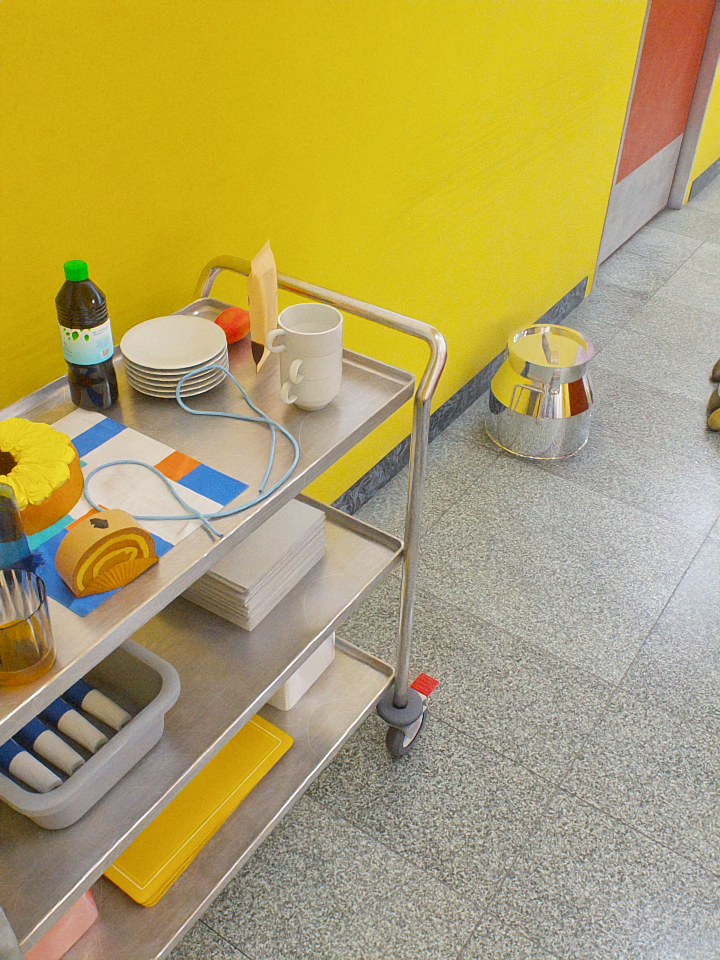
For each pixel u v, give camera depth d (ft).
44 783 3.716
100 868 3.518
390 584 7.291
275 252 5.639
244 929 5.164
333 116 5.610
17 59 3.719
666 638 6.906
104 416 4.050
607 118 9.495
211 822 4.781
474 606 7.124
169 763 3.908
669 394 9.502
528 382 8.242
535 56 7.585
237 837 4.783
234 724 4.007
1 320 4.134
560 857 5.534
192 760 3.921
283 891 5.338
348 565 4.862
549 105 8.179
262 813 4.892
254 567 4.428
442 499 8.119
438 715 6.322
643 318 10.749
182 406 4.064
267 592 4.499
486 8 6.641
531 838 5.626
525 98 7.724
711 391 9.561
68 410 4.087
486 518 7.932
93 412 4.072
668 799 5.852
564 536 7.772
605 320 10.695
